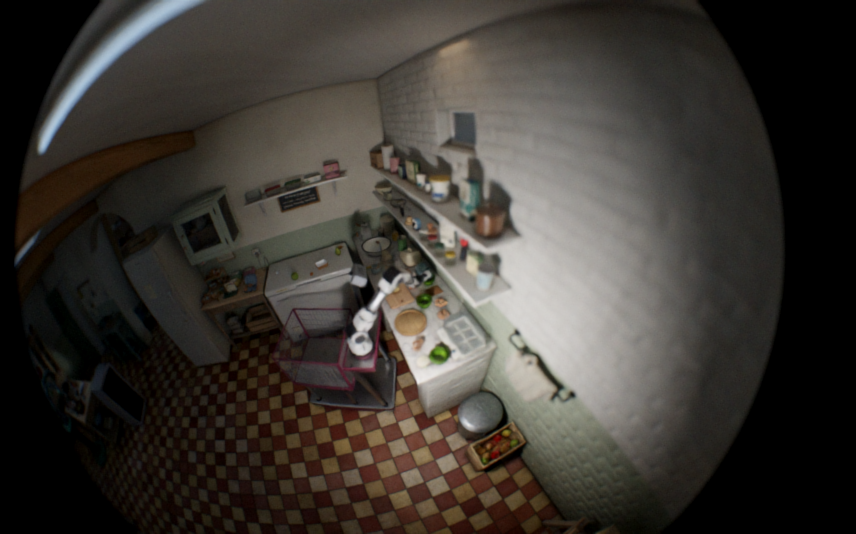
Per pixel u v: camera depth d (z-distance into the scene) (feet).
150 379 5.749
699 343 0.702
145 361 6.547
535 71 1.953
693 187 0.757
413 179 5.574
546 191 2.549
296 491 3.659
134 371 5.744
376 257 7.937
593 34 1.036
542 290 3.041
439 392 4.836
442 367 4.345
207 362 7.022
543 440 3.234
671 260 1.110
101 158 1.427
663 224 1.159
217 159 6.111
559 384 2.845
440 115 4.453
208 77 2.079
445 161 4.705
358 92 6.901
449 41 3.032
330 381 4.972
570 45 1.353
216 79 2.327
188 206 5.538
